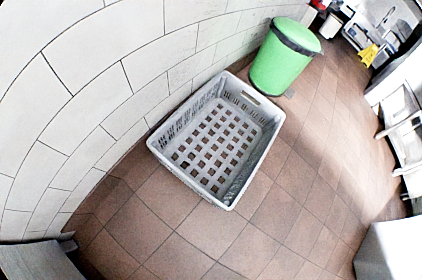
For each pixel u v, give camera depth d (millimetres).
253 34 572
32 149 113
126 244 391
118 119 297
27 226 102
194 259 422
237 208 525
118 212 431
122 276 327
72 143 203
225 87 610
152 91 340
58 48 91
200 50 377
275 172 609
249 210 529
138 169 508
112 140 321
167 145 544
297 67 554
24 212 99
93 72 168
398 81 705
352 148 789
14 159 76
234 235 482
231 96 630
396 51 1277
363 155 801
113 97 243
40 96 100
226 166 567
